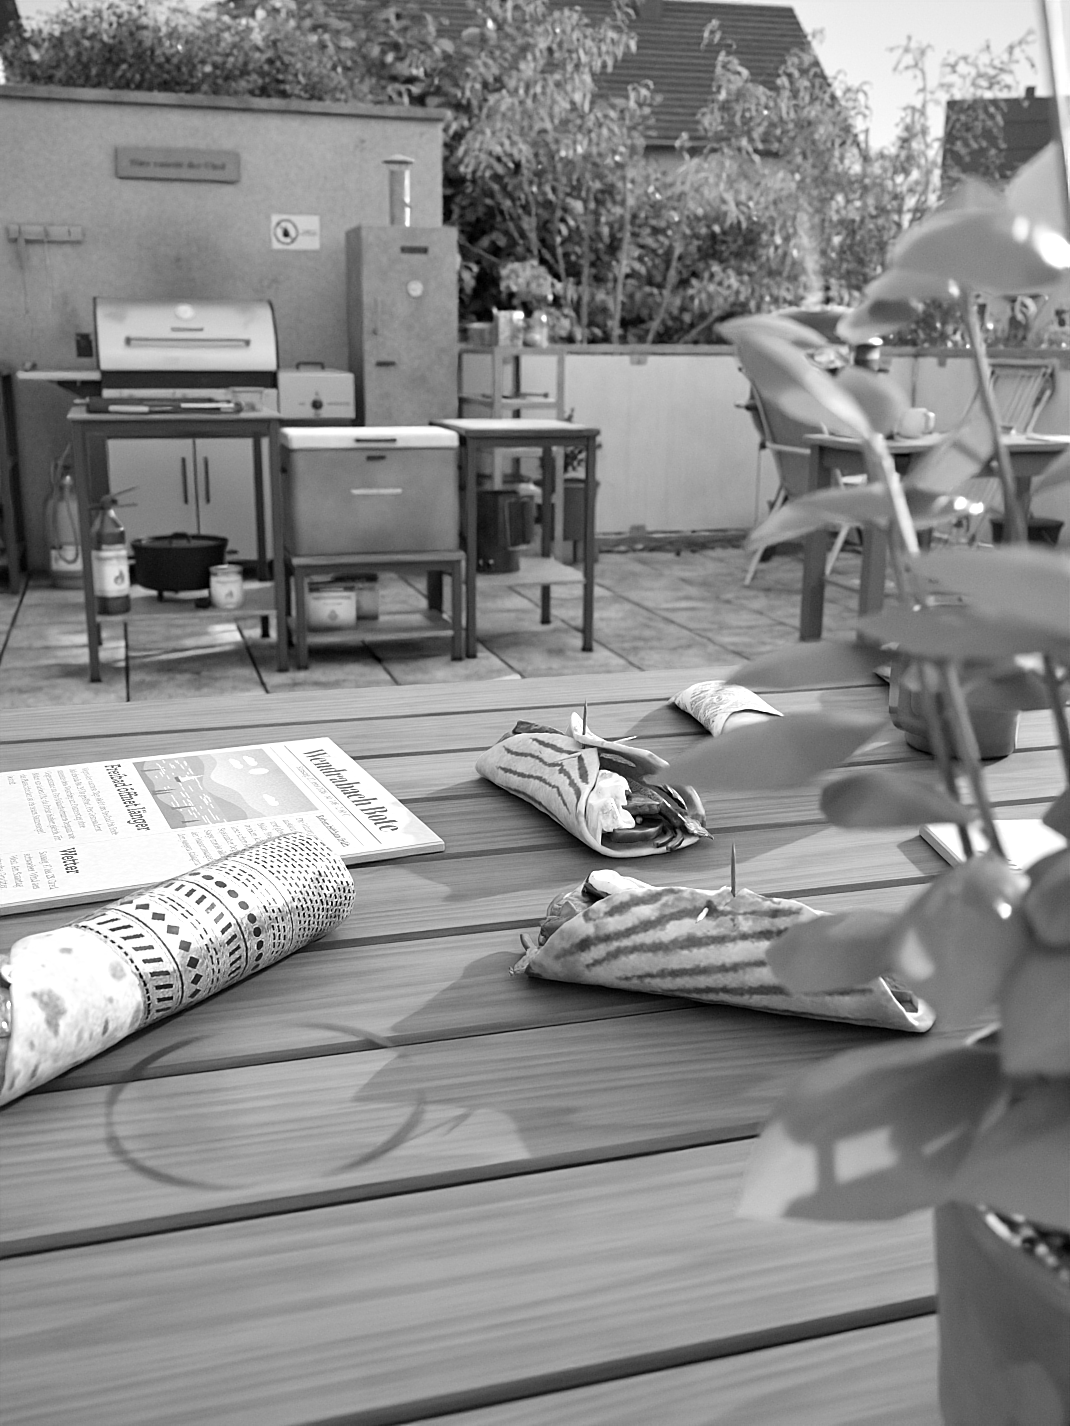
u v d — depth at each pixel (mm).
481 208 10753
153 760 915
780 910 581
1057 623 176
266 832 782
